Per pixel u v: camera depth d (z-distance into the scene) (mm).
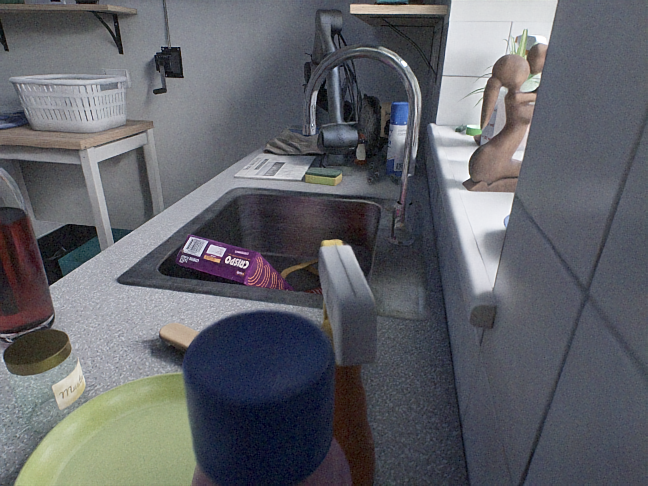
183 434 418
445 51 1095
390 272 735
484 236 477
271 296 654
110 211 2516
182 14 1979
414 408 461
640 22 174
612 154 186
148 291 668
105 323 590
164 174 2347
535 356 254
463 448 424
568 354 210
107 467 383
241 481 128
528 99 568
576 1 244
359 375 297
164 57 1983
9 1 1986
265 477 127
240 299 652
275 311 156
